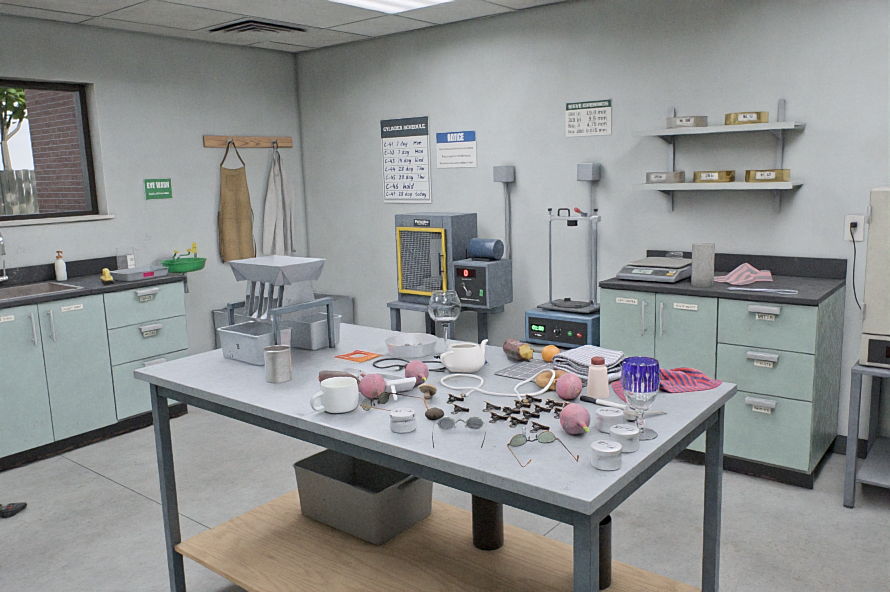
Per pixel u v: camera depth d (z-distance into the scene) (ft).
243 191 17.683
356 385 6.360
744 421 10.957
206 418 14.802
